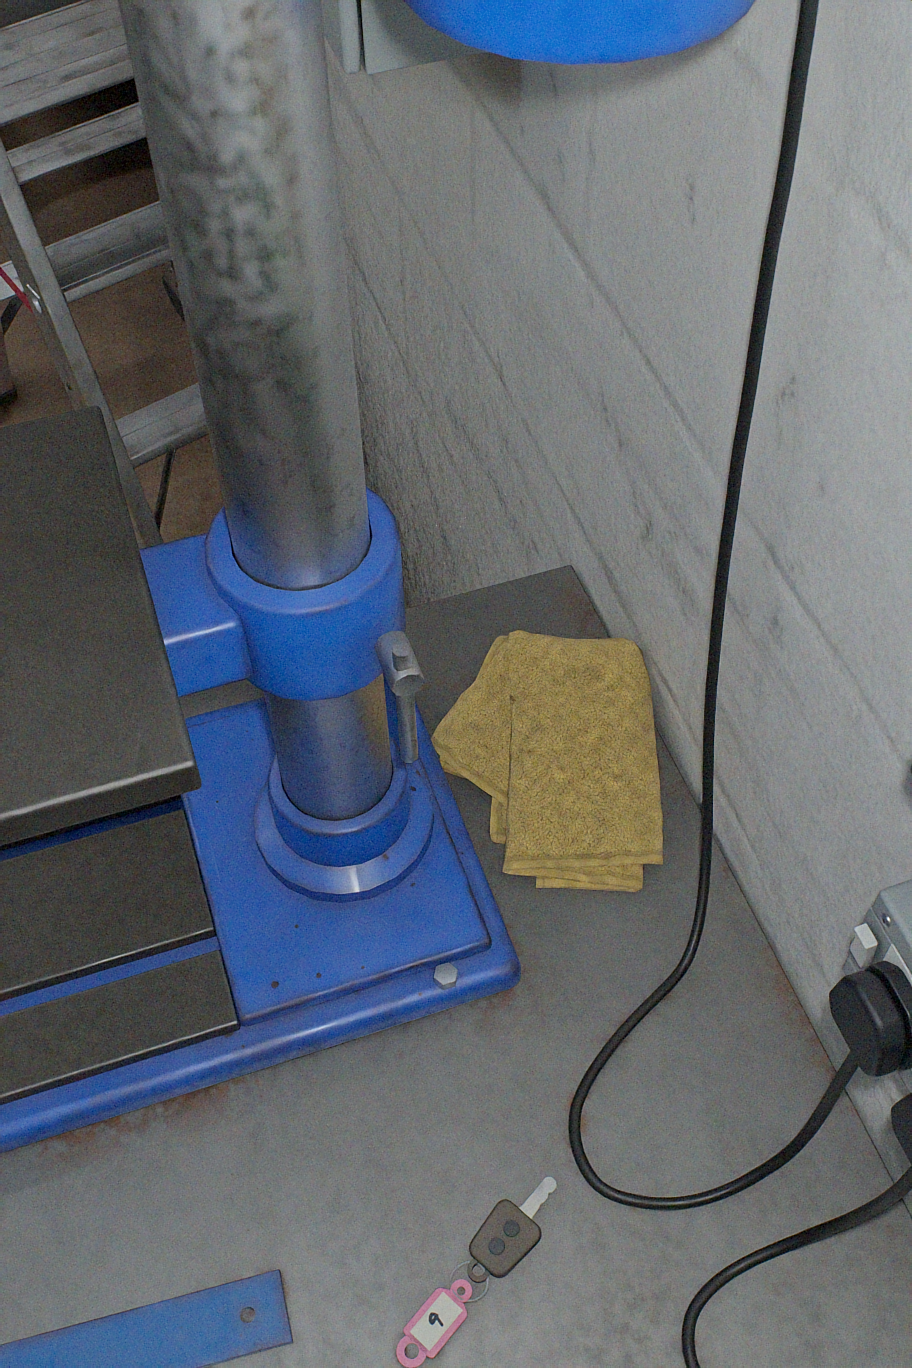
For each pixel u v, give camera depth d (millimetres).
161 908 884
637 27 459
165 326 2645
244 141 485
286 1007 844
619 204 829
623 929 915
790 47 598
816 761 772
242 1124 839
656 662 990
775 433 712
